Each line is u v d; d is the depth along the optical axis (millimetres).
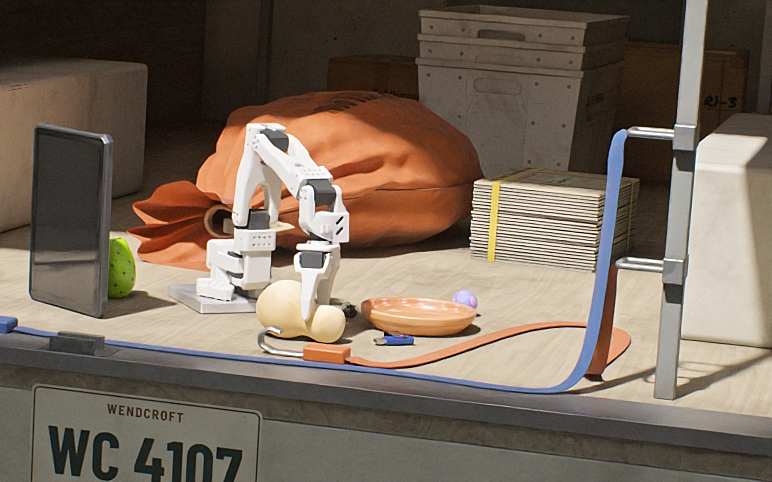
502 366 2616
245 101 5441
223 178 3311
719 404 2479
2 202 3381
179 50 5267
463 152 3557
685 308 2852
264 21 4825
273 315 2671
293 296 2674
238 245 2826
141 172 3989
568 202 3374
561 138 3979
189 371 2483
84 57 4664
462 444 2415
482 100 4009
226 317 2819
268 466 2479
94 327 2697
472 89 4010
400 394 2421
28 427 2551
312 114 3453
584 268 3381
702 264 2838
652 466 2362
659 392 2484
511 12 4438
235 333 2716
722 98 4587
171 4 5177
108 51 4800
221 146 3450
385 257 3407
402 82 4856
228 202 3174
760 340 2832
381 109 3493
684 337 2861
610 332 2521
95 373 2515
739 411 2449
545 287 3217
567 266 3391
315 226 2677
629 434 2359
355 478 2453
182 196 3225
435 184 3459
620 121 4639
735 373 2664
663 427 2348
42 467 2552
